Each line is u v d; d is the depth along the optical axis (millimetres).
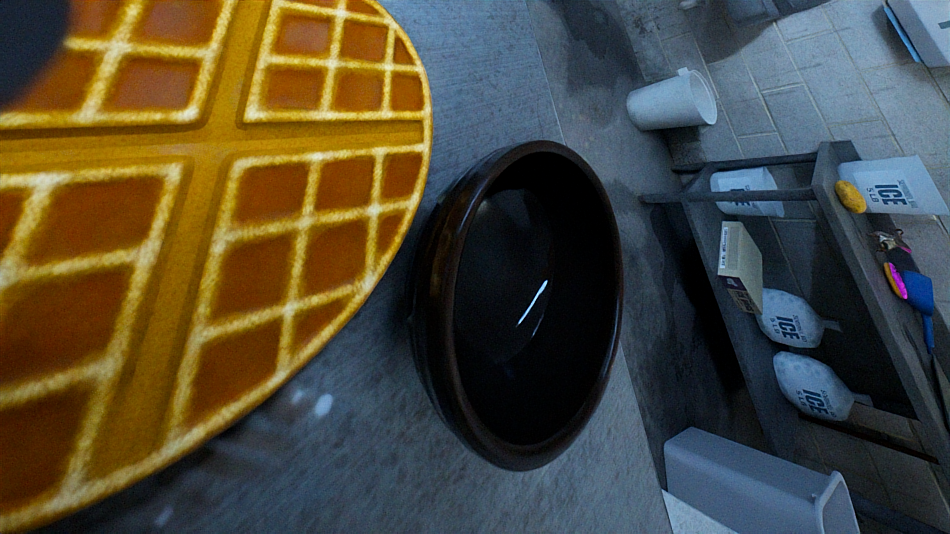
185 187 116
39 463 82
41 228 94
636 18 2216
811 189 1212
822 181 1179
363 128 160
